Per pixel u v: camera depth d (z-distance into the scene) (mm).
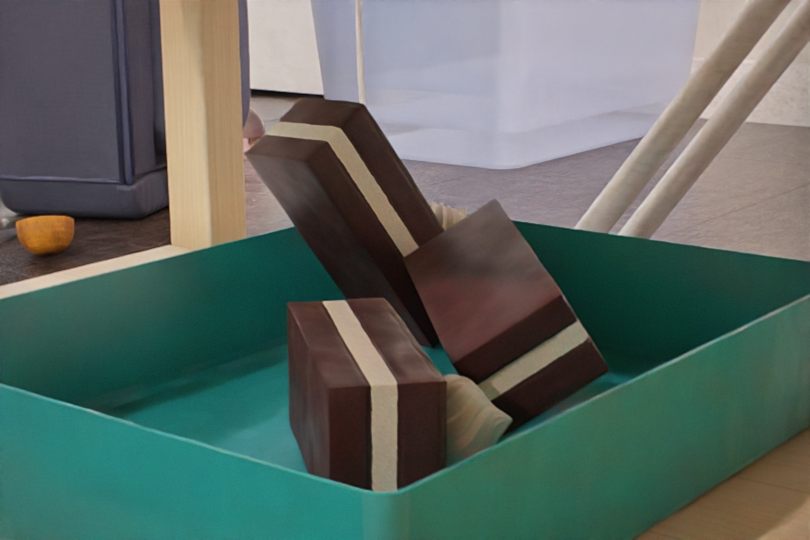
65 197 1651
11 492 503
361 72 1249
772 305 666
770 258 663
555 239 732
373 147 687
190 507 446
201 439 611
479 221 690
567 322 597
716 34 2392
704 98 1005
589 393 663
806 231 1570
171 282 678
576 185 1849
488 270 644
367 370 523
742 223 1614
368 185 688
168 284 676
